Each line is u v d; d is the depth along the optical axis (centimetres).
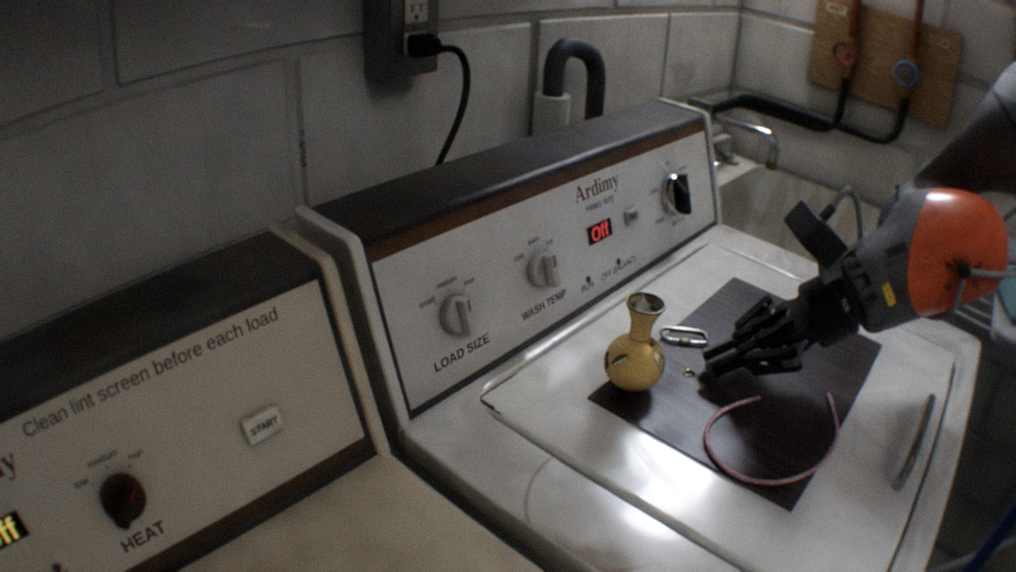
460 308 63.0
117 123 52.3
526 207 71.0
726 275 89.3
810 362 71.4
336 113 71.7
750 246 98.0
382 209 61.9
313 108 69.1
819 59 128.9
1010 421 119.5
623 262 85.1
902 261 55.8
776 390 66.9
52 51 44.2
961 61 105.3
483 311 67.9
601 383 68.1
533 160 75.0
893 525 49.5
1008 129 48.3
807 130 139.7
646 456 58.9
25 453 35.1
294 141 69.6
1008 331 85.0
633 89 116.6
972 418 127.9
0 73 40.9
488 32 84.1
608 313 79.9
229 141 62.8
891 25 112.9
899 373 69.8
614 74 110.1
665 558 48.6
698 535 50.6
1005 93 49.0
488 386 67.6
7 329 49.6
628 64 112.2
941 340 76.4
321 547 48.3
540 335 74.7
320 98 69.2
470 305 63.0
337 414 54.6
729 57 143.5
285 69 64.8
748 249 97.0
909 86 109.5
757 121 148.4
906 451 57.9
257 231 70.3
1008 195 107.3
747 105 144.0
